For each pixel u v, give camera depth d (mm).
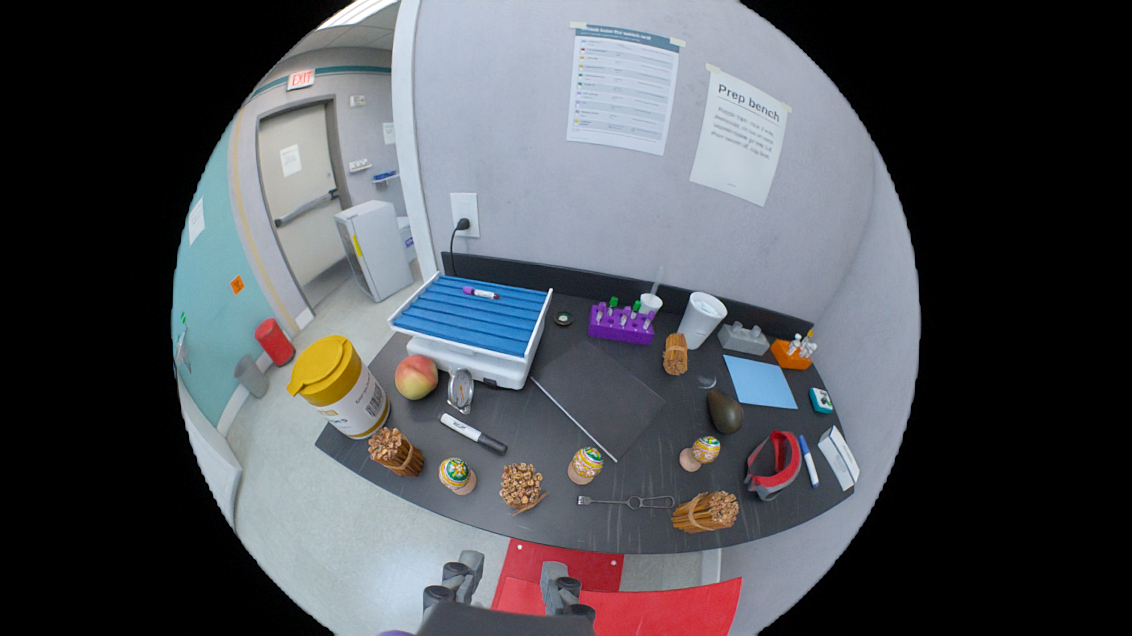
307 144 1258
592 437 384
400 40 275
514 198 559
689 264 574
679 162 424
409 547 748
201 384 501
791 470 250
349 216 1543
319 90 950
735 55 209
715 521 202
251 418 938
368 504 853
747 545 530
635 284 636
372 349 1620
